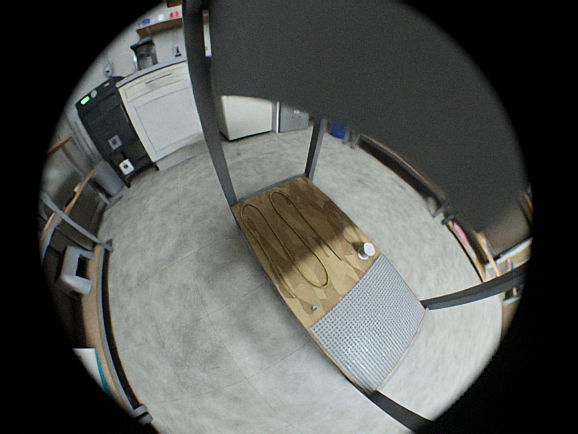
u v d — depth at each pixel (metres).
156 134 0.659
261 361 0.332
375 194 0.892
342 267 0.394
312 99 0.060
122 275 0.400
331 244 0.440
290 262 0.397
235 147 1.155
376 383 0.165
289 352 0.361
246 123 1.125
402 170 1.248
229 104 0.882
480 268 0.437
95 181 0.485
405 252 0.620
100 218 0.569
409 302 0.311
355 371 0.204
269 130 1.338
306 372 0.310
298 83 0.059
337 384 0.268
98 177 0.490
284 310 0.458
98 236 0.474
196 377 0.242
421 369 0.211
